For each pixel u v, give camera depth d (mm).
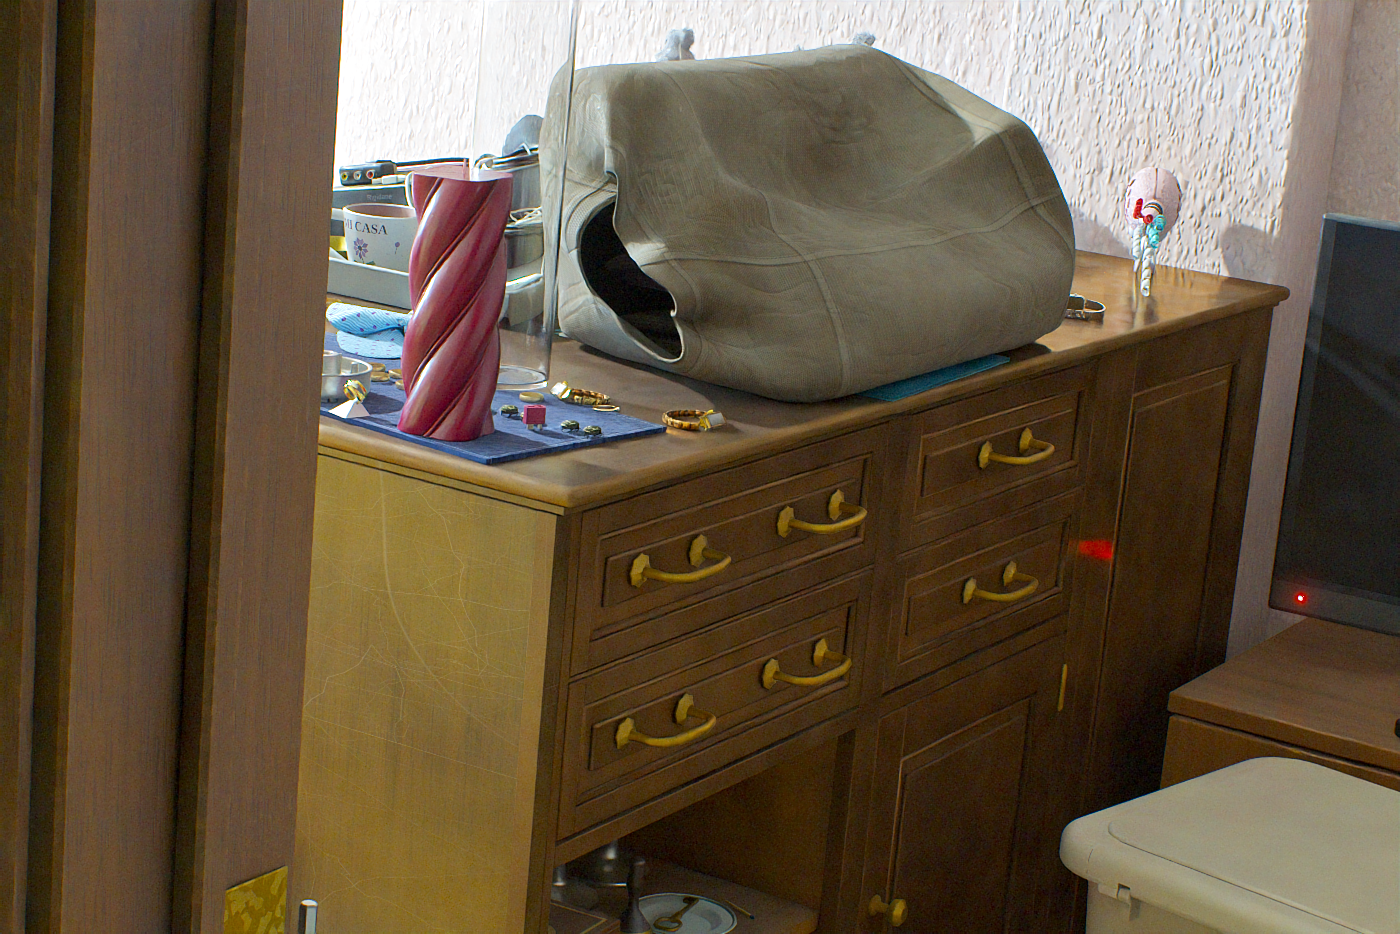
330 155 843
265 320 833
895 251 2585
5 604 785
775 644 2487
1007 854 3004
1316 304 3154
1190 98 3341
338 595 2275
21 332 767
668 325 2563
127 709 817
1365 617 3185
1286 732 3053
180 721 837
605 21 3899
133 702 818
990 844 2950
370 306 2726
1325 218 3133
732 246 2463
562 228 2497
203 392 811
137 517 804
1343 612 3196
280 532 858
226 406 810
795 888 2715
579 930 2436
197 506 819
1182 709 3113
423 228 2191
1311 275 3407
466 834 2243
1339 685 3196
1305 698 3138
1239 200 3329
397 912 2293
